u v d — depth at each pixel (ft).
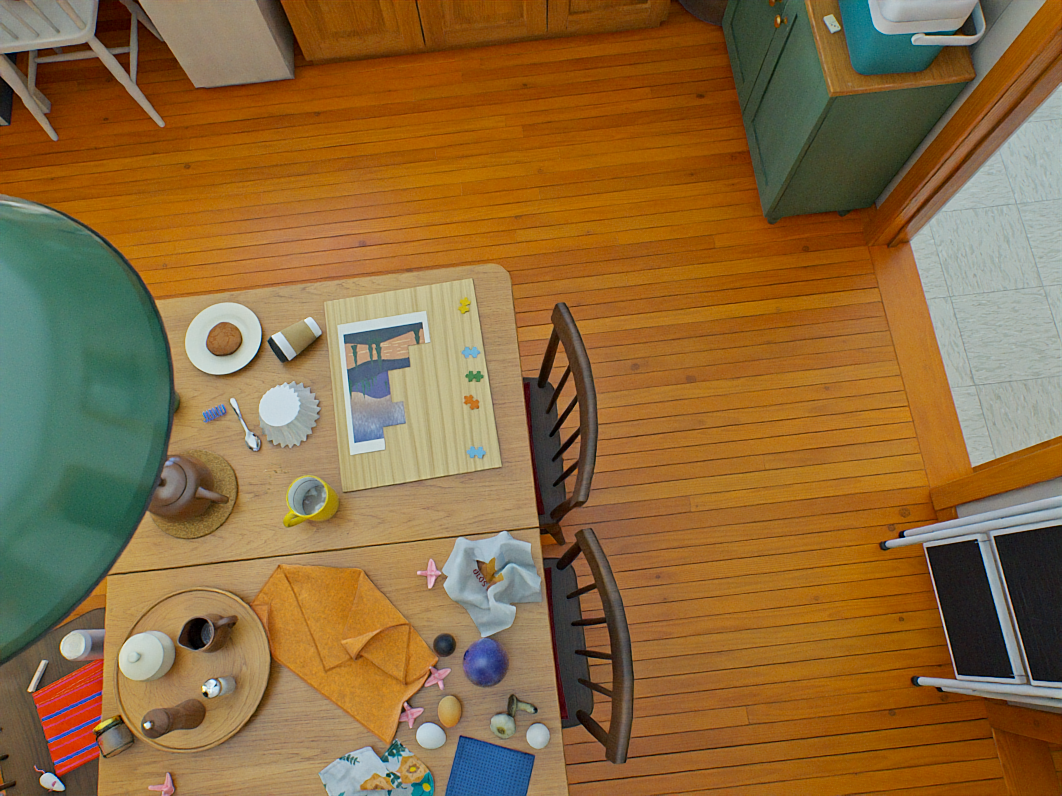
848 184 7.552
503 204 8.544
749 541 7.447
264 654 4.842
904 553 7.369
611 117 8.804
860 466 7.612
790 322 8.050
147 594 5.065
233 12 7.860
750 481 7.606
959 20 5.534
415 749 4.753
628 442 7.755
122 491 1.671
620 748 4.318
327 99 8.996
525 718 4.781
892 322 8.003
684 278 8.226
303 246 8.479
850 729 6.960
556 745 4.733
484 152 8.732
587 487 4.729
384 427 5.306
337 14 8.219
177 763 4.775
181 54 8.330
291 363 5.478
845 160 7.121
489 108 8.890
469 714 4.798
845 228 8.326
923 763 6.864
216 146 8.869
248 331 5.520
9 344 1.534
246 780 4.736
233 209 8.635
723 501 7.561
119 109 9.052
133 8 8.685
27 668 5.913
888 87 6.086
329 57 8.805
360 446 5.267
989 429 7.671
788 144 7.162
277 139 8.868
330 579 5.024
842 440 7.689
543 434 6.288
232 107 9.008
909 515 7.465
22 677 5.895
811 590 7.303
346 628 4.922
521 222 8.473
